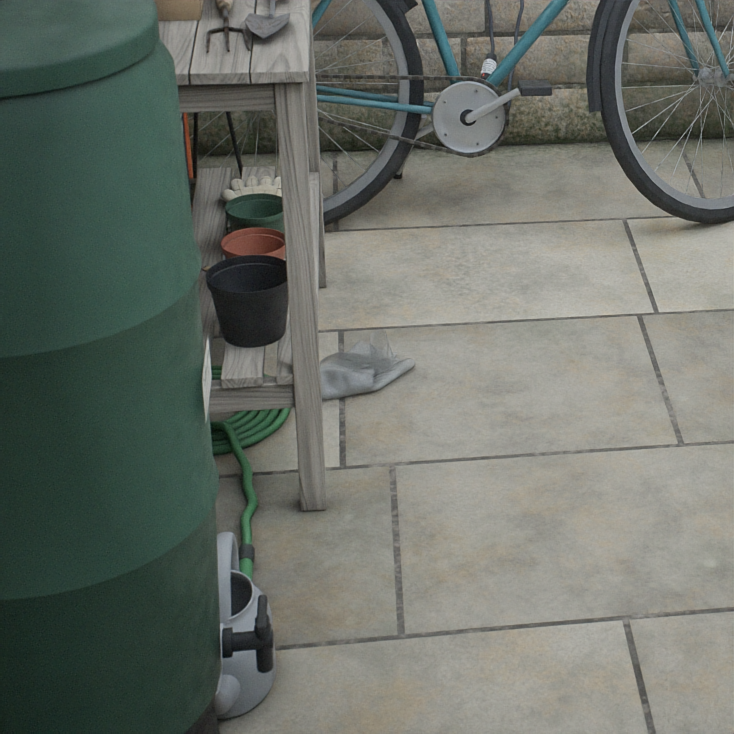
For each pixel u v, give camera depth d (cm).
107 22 192.6
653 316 396.3
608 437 350.8
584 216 442.3
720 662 291.3
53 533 201.4
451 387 366.3
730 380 372.1
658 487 335.7
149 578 211.0
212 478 221.7
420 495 331.2
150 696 217.7
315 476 322.7
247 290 329.3
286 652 290.8
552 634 296.2
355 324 389.2
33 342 191.2
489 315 394.5
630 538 321.0
